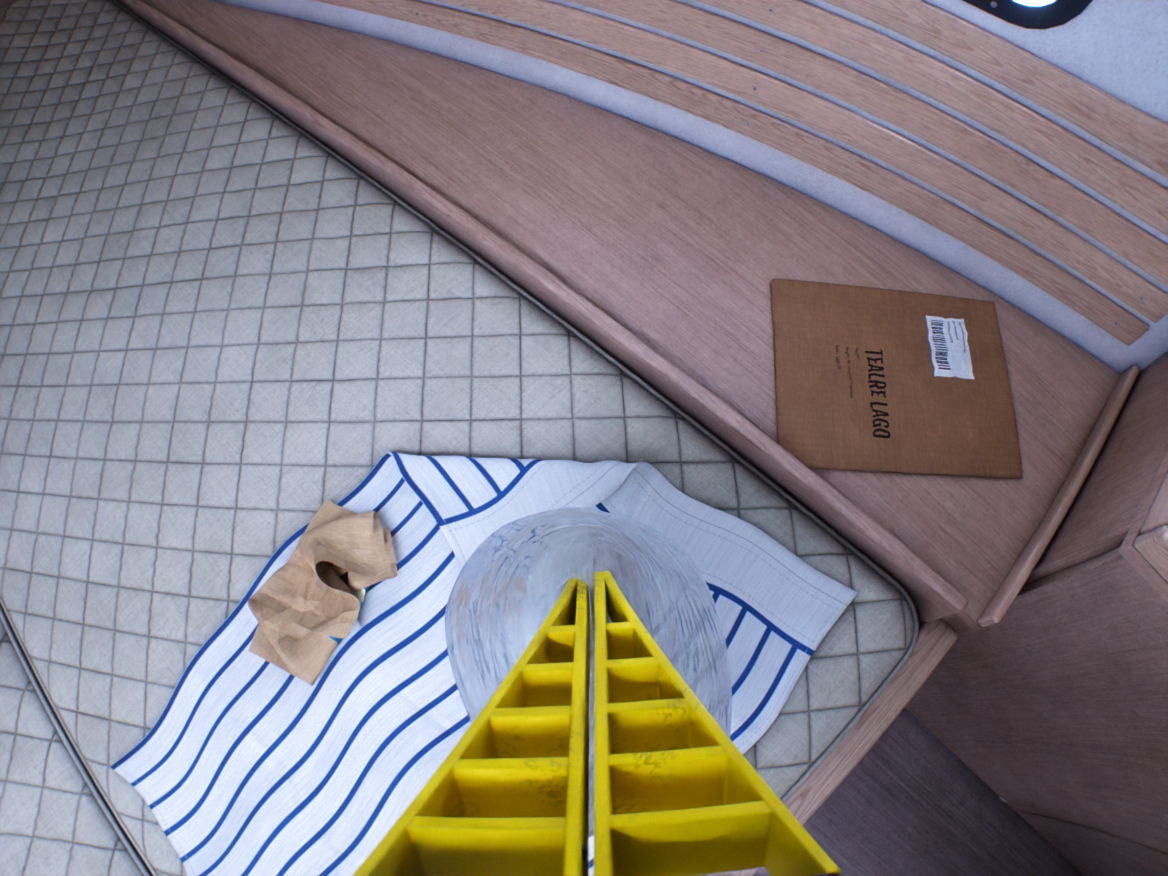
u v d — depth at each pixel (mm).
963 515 667
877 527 633
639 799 126
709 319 755
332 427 714
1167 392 567
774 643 616
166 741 588
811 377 722
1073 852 990
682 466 689
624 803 126
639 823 108
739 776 118
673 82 766
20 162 914
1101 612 536
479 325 751
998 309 753
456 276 773
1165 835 695
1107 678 588
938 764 1201
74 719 602
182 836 552
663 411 712
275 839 556
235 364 744
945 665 911
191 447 709
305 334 756
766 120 743
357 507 673
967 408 704
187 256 806
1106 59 448
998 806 1155
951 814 1160
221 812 564
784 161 793
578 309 728
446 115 882
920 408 706
